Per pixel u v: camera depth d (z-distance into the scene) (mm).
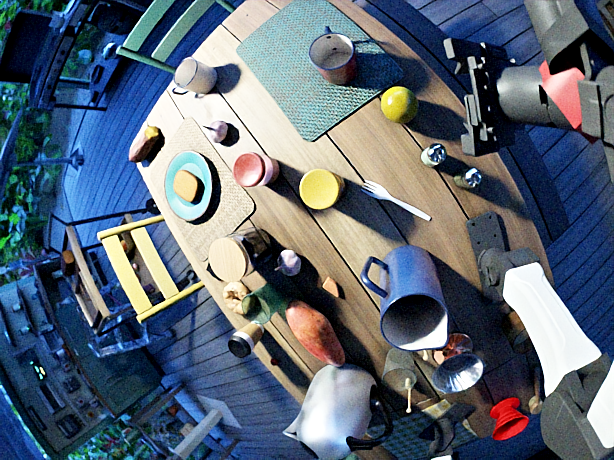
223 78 537
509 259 288
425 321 364
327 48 406
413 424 537
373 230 488
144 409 1901
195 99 578
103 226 2179
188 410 2387
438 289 309
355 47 416
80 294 1127
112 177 1953
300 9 430
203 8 617
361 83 432
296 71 470
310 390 503
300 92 478
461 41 151
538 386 356
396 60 398
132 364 2037
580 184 721
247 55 499
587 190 701
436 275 360
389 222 474
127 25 1288
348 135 468
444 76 587
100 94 1669
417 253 420
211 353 1862
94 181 2131
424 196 439
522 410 400
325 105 466
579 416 56
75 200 2460
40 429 802
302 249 551
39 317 1587
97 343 1481
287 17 445
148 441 1514
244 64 511
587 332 754
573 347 119
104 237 749
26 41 665
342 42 379
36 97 1019
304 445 374
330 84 453
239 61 513
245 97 527
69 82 1511
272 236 571
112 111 1827
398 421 552
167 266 1826
